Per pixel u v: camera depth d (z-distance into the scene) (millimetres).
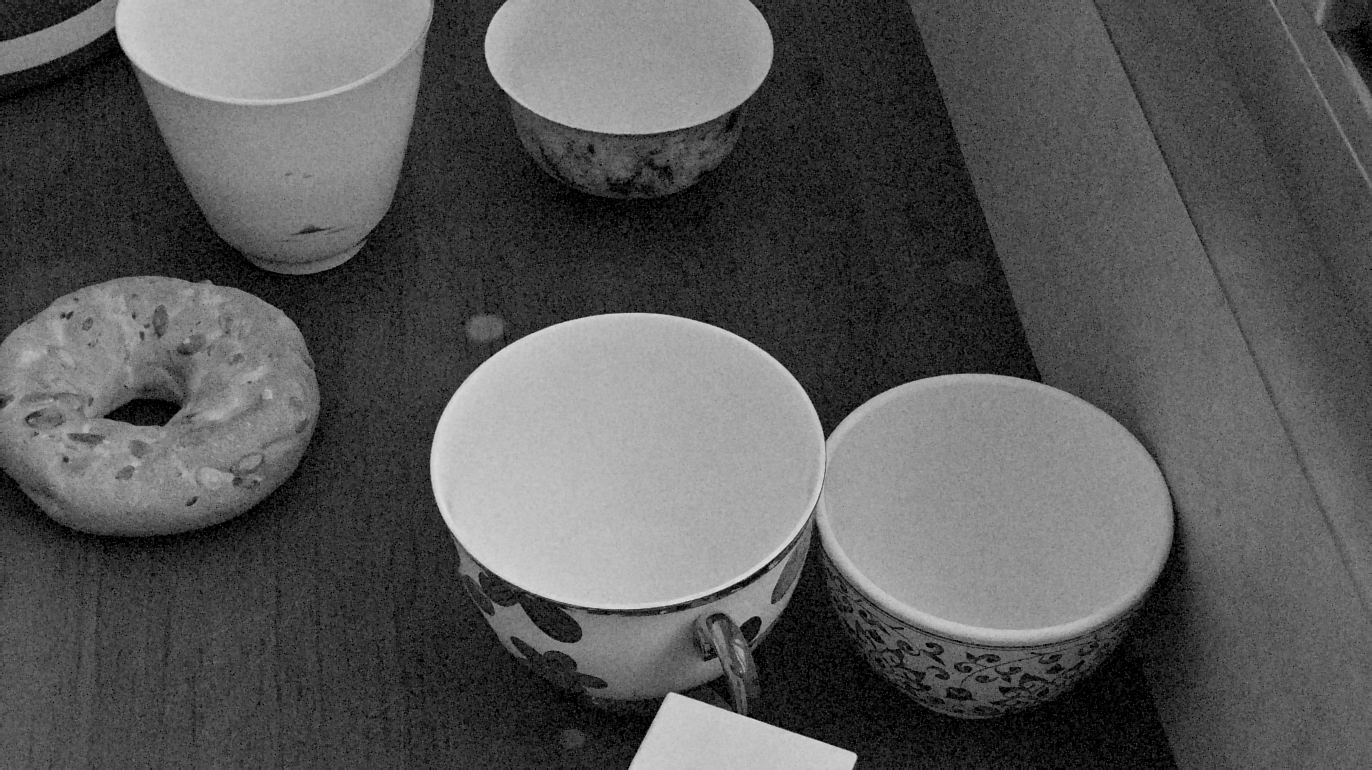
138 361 633
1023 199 666
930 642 528
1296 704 484
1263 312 504
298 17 688
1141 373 570
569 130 669
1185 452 542
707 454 583
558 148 681
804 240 701
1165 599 565
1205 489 530
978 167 715
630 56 734
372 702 574
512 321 673
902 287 687
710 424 578
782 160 728
